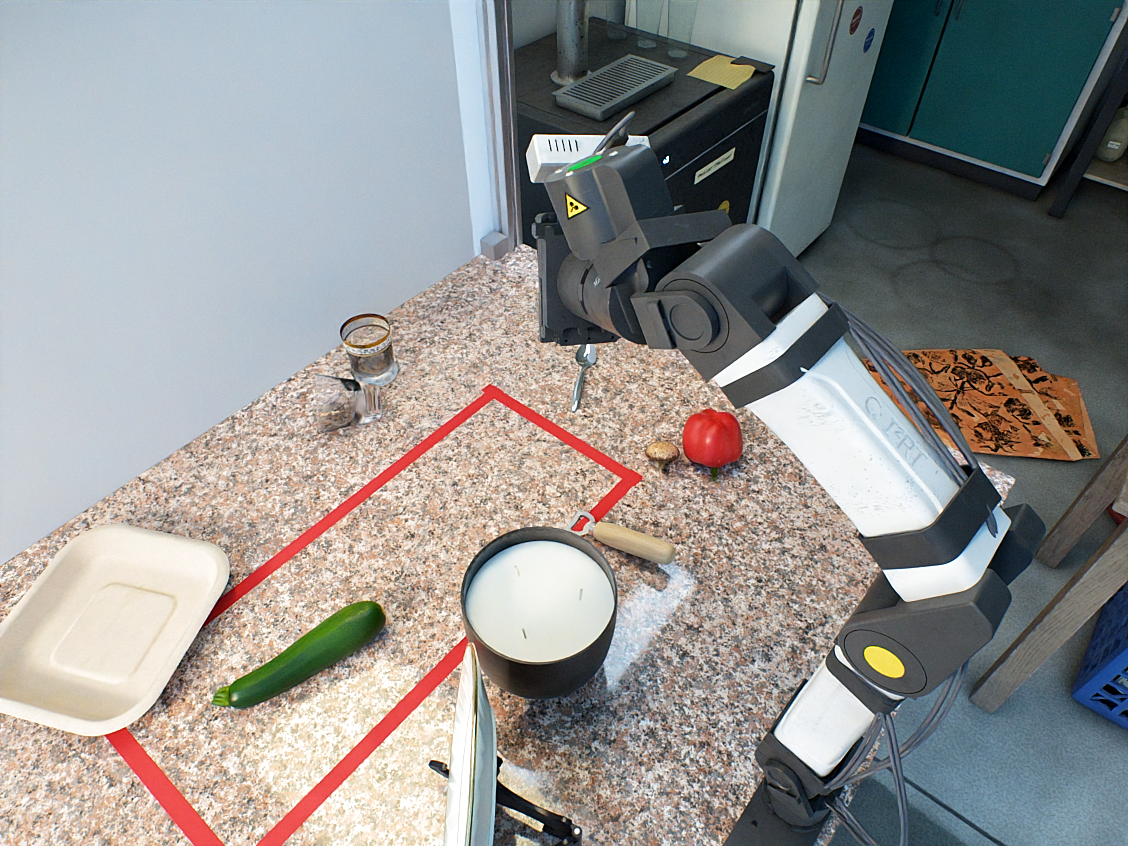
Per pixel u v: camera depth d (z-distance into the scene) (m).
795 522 1.014
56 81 0.763
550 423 1.137
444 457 1.091
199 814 0.760
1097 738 1.649
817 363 0.422
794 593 0.939
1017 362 2.490
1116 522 2.042
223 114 0.919
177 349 1.021
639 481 1.061
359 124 1.085
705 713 0.835
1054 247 2.975
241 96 0.927
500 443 1.110
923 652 0.447
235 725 0.823
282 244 1.077
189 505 1.030
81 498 1.010
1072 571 1.946
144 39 0.810
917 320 2.654
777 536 0.998
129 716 0.796
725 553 0.980
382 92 1.090
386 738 0.815
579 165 0.470
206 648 0.885
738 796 0.775
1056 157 3.019
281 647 0.887
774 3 2.002
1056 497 2.113
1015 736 1.654
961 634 0.418
